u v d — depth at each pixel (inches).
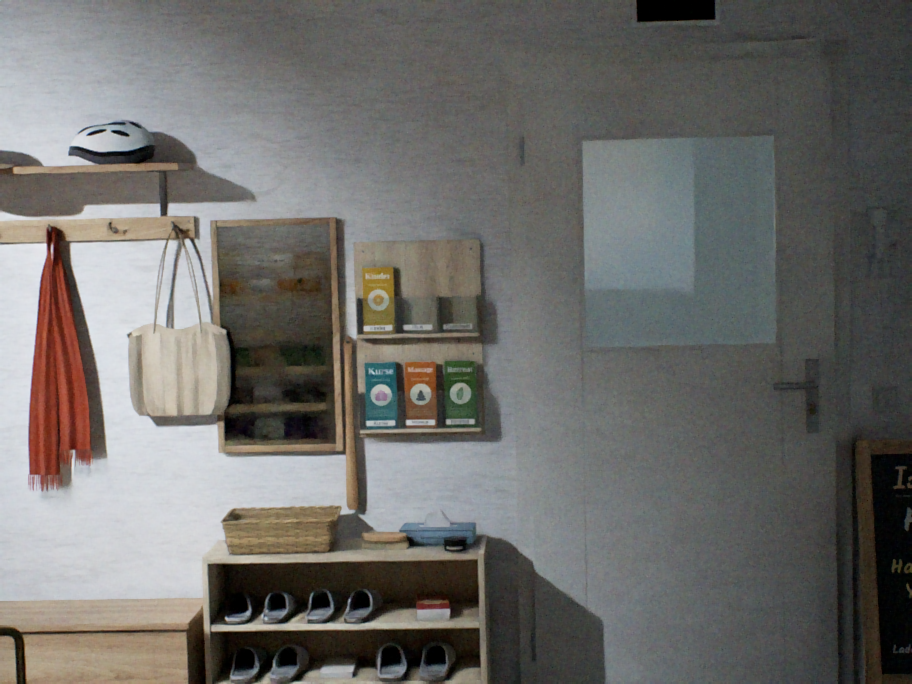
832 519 238.73
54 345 241.64
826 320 236.79
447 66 238.01
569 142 236.70
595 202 237.77
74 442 242.19
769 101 235.02
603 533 240.39
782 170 235.61
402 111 238.75
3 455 244.94
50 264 240.45
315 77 238.98
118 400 243.59
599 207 237.79
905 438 238.72
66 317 241.33
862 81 235.50
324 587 243.08
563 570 241.03
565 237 237.67
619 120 236.16
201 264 241.63
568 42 236.99
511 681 243.82
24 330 243.50
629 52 236.13
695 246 237.56
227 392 240.13
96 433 244.08
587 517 240.33
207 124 240.17
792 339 237.20
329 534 232.44
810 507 238.76
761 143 236.12
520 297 239.25
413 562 242.22
